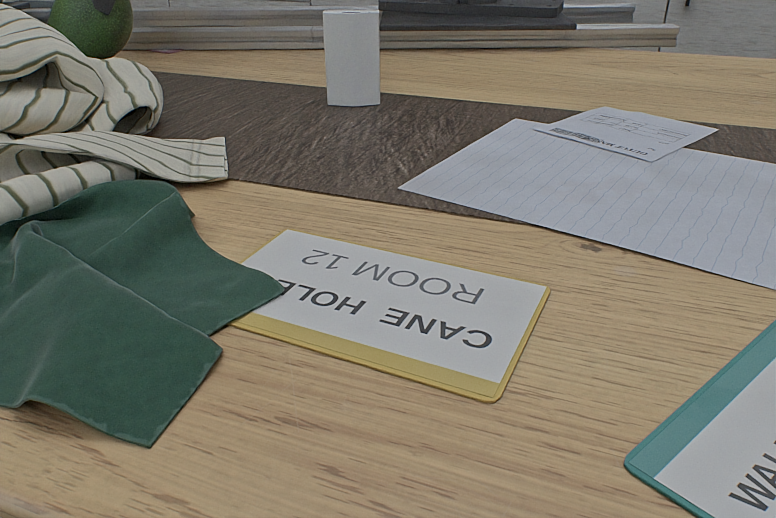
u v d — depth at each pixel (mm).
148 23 805
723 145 397
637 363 215
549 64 599
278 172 367
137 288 259
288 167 374
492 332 229
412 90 525
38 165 344
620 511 164
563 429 189
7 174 328
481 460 179
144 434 188
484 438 186
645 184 343
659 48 1571
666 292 253
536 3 691
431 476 174
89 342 209
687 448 180
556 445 184
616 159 376
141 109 461
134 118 446
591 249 285
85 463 180
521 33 656
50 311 226
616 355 219
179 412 198
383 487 171
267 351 224
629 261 275
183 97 511
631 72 568
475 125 438
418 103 487
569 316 240
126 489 172
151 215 275
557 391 204
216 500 168
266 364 217
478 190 339
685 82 535
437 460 179
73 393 193
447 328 232
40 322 225
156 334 218
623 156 381
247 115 466
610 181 348
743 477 171
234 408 199
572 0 1578
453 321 236
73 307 222
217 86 540
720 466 174
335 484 172
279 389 206
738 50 1495
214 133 431
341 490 171
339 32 456
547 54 637
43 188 304
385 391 205
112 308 223
